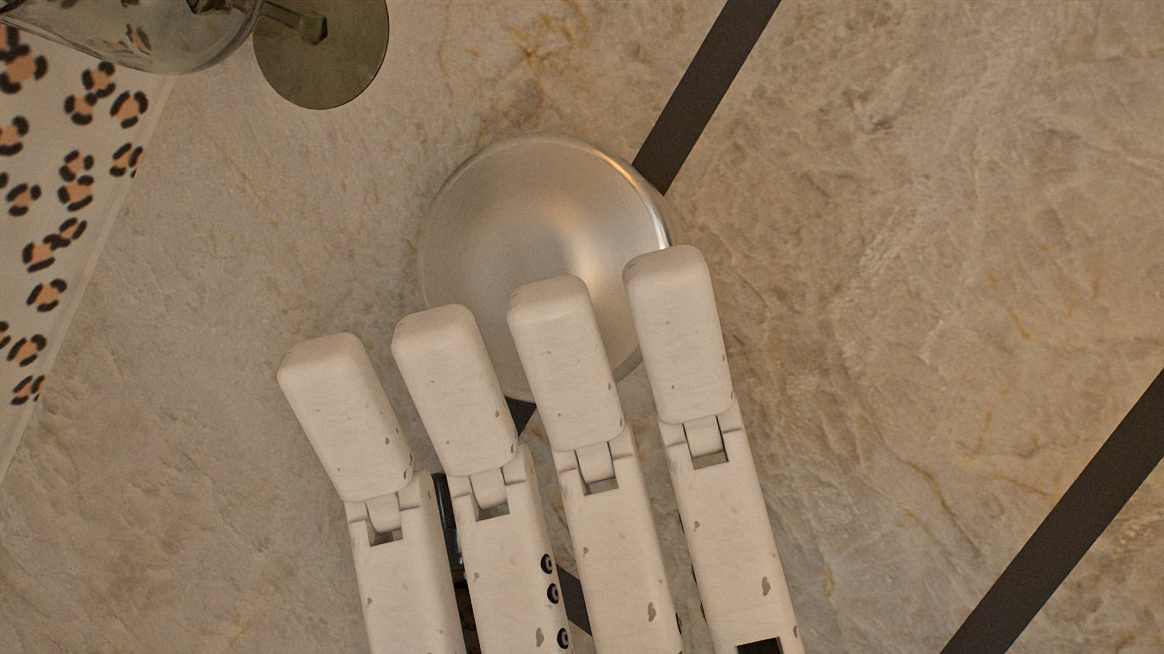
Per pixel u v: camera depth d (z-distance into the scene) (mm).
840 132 356
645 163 378
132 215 452
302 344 147
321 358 141
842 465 369
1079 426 344
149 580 473
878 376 362
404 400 421
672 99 372
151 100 431
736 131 367
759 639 145
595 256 268
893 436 363
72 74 383
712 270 376
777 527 379
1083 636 351
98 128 412
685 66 370
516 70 390
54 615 494
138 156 444
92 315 465
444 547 163
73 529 484
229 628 462
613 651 147
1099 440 342
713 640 147
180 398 456
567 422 148
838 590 375
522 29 387
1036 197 339
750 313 373
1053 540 350
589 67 381
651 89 375
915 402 359
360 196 416
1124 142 330
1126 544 343
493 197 276
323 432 146
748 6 360
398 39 403
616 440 155
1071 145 334
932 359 355
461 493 157
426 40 400
